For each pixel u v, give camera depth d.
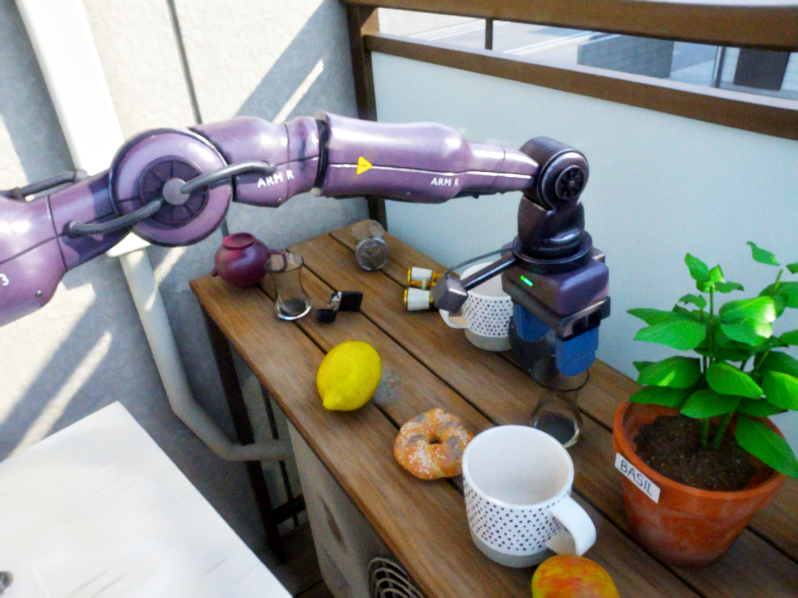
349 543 0.971
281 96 1.054
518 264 0.546
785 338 0.427
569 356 0.567
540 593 0.462
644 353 0.770
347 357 0.715
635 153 0.680
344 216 1.220
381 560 0.824
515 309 0.619
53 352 1.016
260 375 0.831
